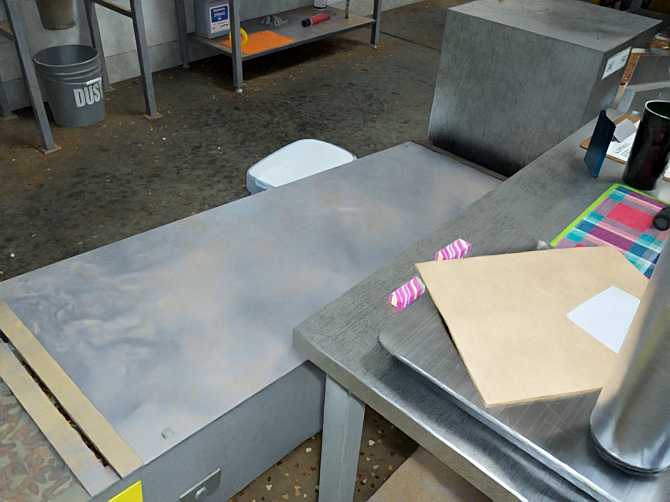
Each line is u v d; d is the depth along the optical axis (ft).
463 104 5.305
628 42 4.579
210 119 9.955
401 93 11.322
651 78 5.804
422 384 1.968
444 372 1.867
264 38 11.541
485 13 4.941
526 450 1.750
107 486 2.144
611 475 1.595
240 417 2.675
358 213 4.226
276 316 3.121
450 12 4.997
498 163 5.316
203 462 2.611
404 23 15.197
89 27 10.033
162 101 10.458
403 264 2.489
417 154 5.342
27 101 9.973
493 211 2.864
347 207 4.283
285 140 9.463
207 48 12.274
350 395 2.274
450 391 1.813
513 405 1.774
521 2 5.325
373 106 10.747
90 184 8.095
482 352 1.926
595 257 2.389
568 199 2.995
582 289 2.212
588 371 1.882
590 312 2.099
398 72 12.245
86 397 2.480
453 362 1.903
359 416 2.453
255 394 2.646
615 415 1.553
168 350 2.798
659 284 1.373
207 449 2.586
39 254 6.806
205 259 3.484
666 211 2.771
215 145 9.204
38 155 8.676
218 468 2.735
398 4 16.419
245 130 9.683
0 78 9.232
